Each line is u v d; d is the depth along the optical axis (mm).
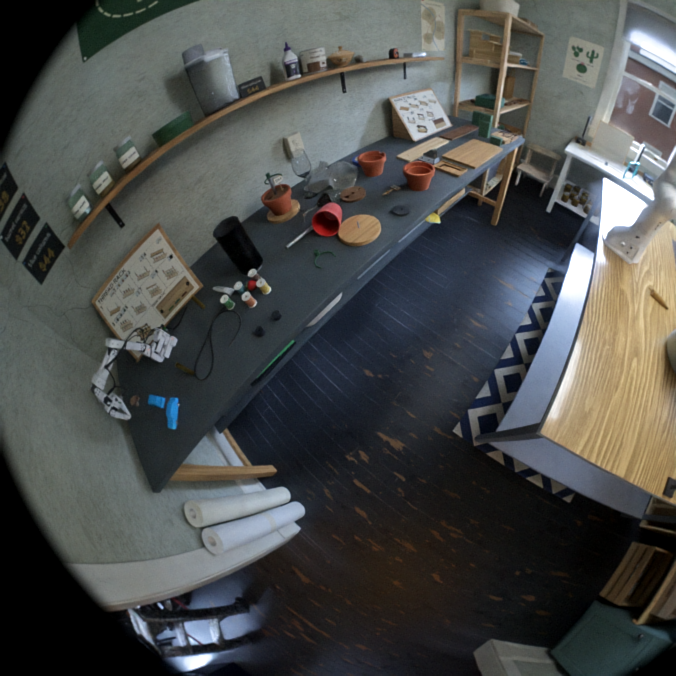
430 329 1594
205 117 506
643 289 718
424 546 883
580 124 1786
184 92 413
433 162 1134
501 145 1308
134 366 556
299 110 859
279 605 550
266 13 397
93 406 335
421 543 894
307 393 1370
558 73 1510
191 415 495
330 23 614
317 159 1121
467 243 2007
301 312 682
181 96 414
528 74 1720
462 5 926
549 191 2514
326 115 986
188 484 577
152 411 478
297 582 691
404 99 1199
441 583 737
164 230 652
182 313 688
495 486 1055
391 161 1159
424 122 1318
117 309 495
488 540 877
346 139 1181
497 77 1881
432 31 998
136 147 381
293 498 1015
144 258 564
